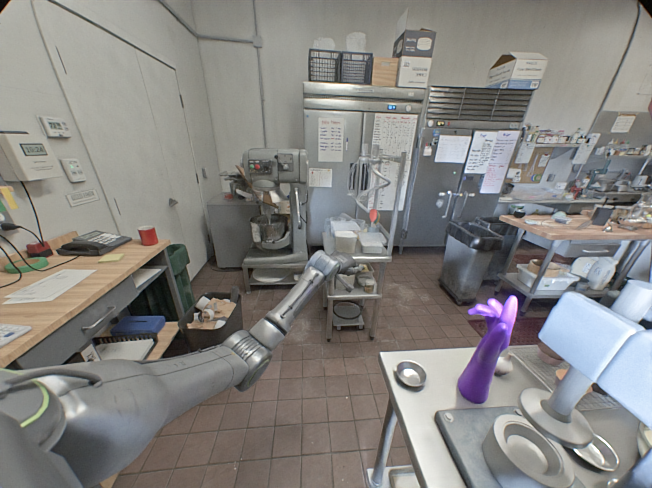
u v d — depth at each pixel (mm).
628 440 575
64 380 228
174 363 367
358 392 1633
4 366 687
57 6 1364
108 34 1709
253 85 3337
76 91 1459
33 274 1068
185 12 2811
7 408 171
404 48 2529
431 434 565
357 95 2680
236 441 1350
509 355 693
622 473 516
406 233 3424
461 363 751
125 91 1839
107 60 1690
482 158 3064
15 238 1147
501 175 3181
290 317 632
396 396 646
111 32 1722
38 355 779
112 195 1670
